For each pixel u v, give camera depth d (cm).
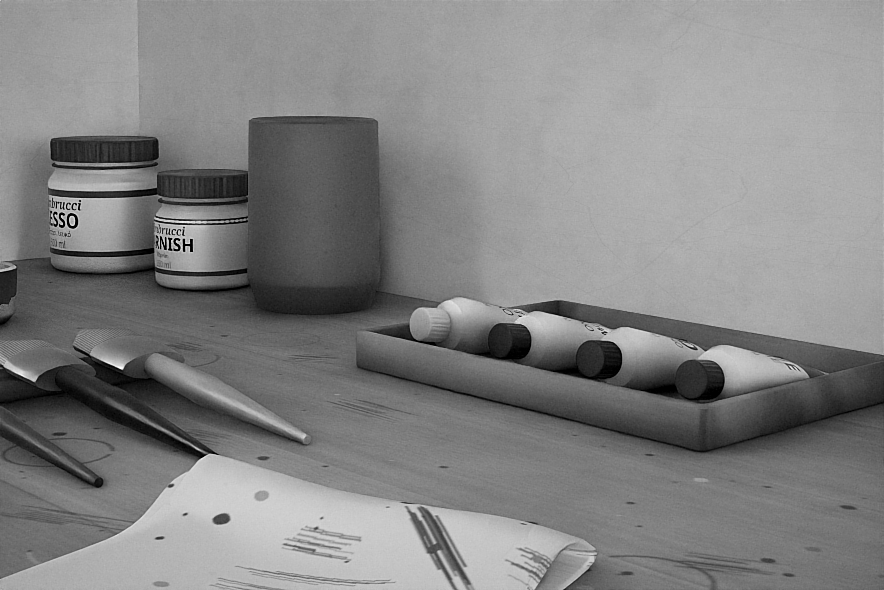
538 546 50.8
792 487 63.8
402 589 48.6
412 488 63.2
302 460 67.4
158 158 137.3
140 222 122.5
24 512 59.4
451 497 62.0
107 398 72.0
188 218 113.0
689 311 94.2
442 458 68.0
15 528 57.4
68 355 77.7
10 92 130.2
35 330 97.7
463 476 65.1
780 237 88.7
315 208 102.7
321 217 102.8
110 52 136.2
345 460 67.5
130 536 54.1
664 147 94.4
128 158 121.4
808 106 86.4
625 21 95.7
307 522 54.3
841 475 65.6
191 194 112.8
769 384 74.1
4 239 131.5
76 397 74.3
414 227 112.5
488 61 105.0
